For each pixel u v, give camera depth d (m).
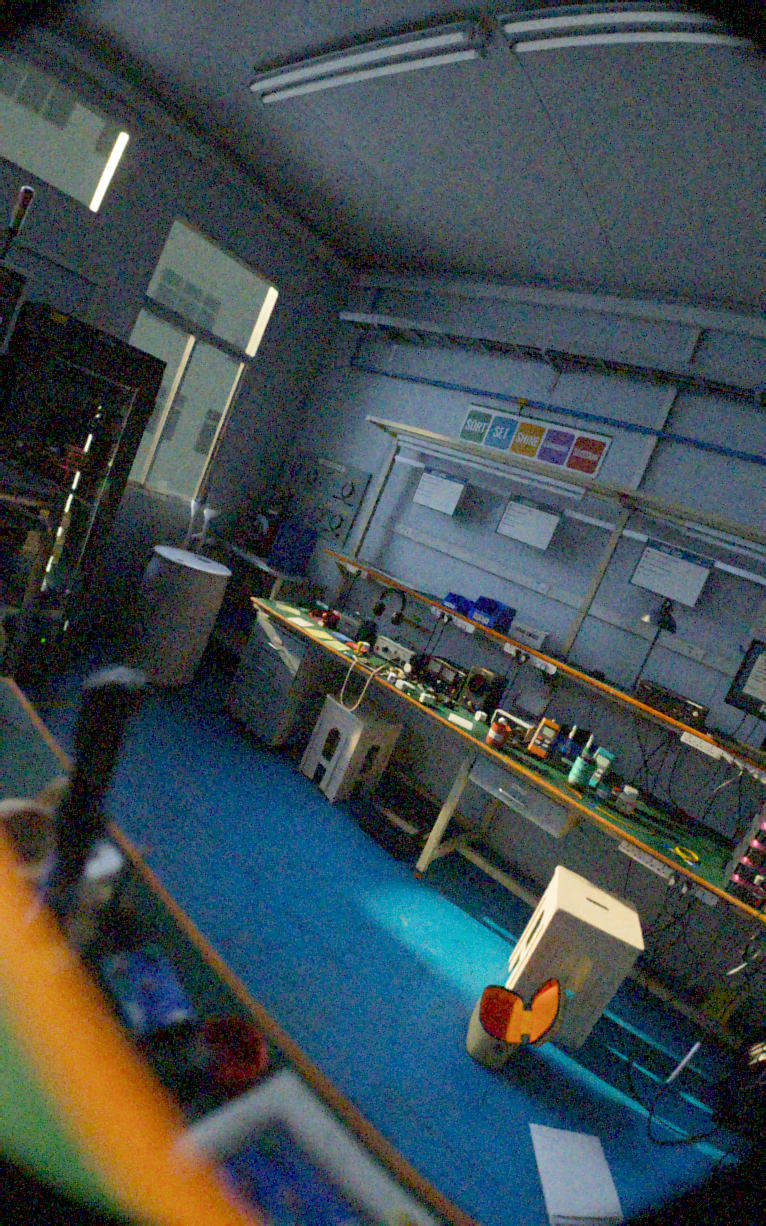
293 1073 0.591
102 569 3.570
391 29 1.808
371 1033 1.597
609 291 3.012
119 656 3.351
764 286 2.384
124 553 3.642
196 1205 0.104
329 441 4.088
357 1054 1.506
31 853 0.735
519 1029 1.662
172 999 0.614
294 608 3.387
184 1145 0.417
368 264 4.024
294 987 1.662
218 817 2.357
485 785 2.327
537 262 3.086
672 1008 2.193
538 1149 1.364
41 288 2.717
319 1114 0.494
